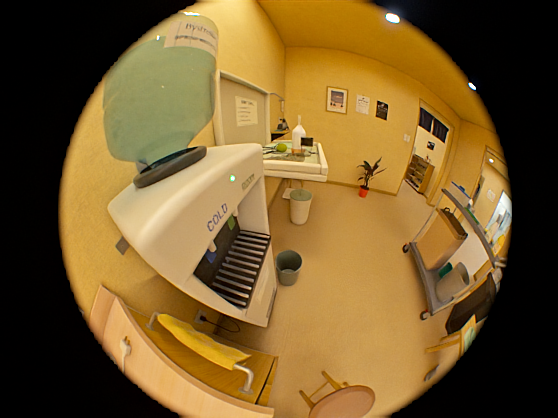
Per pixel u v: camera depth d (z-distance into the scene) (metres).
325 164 0.556
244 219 0.436
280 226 1.447
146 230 0.066
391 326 0.533
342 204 1.789
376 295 0.786
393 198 2.007
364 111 1.369
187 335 0.156
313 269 1.043
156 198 0.096
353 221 1.509
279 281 0.950
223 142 0.520
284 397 0.225
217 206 0.163
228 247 0.398
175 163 0.143
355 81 1.089
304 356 0.497
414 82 0.606
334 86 1.245
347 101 1.343
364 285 0.879
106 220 0.103
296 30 0.458
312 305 0.800
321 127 1.726
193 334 0.181
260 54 0.533
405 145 1.445
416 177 2.547
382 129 1.451
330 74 1.121
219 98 0.383
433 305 0.400
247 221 0.439
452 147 0.874
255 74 0.620
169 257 0.087
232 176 0.185
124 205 0.089
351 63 0.885
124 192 0.128
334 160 2.020
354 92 1.220
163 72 0.106
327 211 1.659
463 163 0.703
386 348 0.398
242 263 0.357
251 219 0.429
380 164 1.826
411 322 0.478
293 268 1.009
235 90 0.501
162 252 0.079
